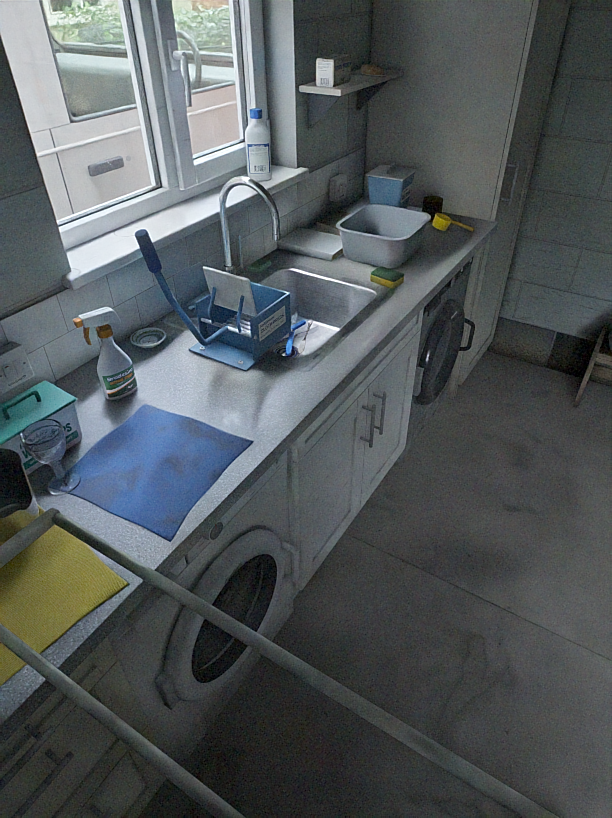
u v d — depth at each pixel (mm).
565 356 2926
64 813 1042
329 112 2048
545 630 1835
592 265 2612
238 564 1286
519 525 2177
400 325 1628
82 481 1122
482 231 2149
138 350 1505
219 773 1518
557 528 2164
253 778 1508
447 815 1439
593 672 1725
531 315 2903
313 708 1649
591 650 1783
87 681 967
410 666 1745
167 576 1114
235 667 1479
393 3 2014
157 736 1327
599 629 1836
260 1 1726
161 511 1059
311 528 1670
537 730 1596
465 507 2252
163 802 1467
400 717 1627
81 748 1033
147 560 973
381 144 2319
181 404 1318
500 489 2327
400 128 2242
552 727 1602
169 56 1478
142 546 997
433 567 2030
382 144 2317
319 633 1833
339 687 410
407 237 1809
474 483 2355
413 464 2447
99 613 894
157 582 482
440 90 2088
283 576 1557
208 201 1724
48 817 1016
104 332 1234
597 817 1433
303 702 1662
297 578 1538
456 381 2731
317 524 1727
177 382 1388
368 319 1625
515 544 2107
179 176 1665
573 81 2272
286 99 1865
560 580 1983
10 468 1024
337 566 2036
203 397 1339
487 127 2071
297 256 1980
